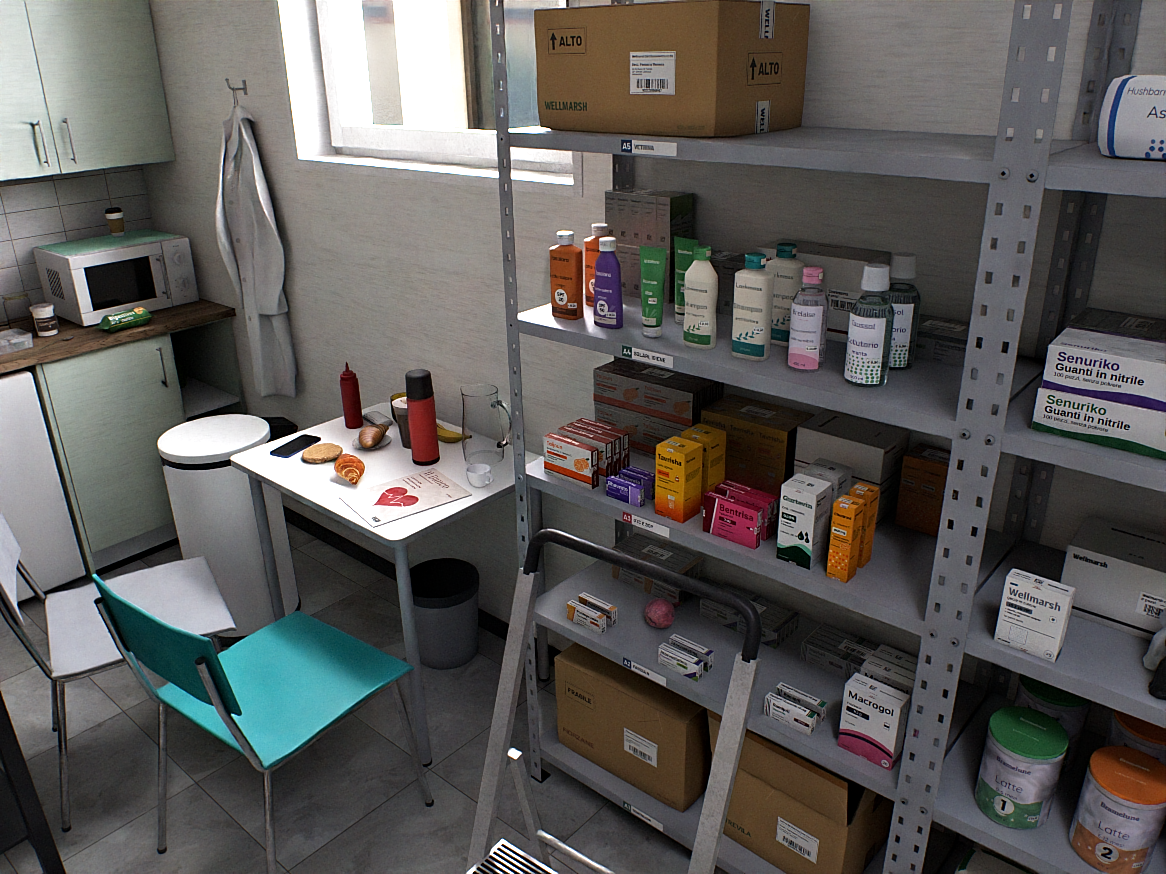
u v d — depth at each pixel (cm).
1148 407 121.2
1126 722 154.9
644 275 174.7
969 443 135.1
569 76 169.2
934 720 154.3
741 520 172.5
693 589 138.2
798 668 197.9
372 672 215.9
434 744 256.3
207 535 286.9
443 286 266.8
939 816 160.1
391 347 293.5
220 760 251.1
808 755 176.3
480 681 282.0
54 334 326.2
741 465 195.8
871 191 173.9
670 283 199.1
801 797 187.3
